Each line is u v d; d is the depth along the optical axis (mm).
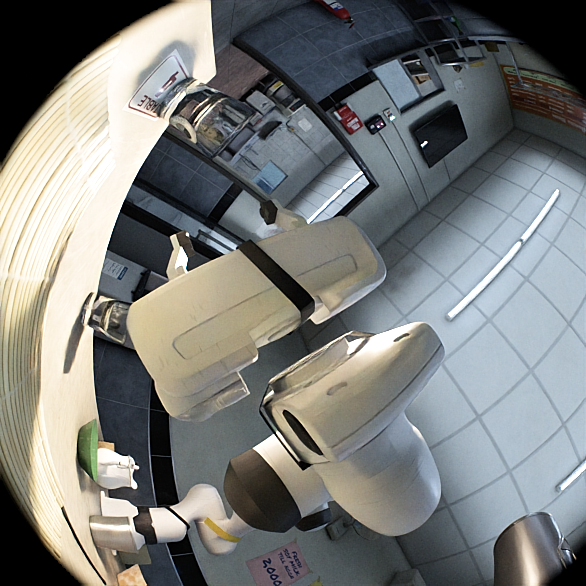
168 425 798
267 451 168
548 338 954
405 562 871
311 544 760
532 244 1169
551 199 934
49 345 58
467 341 1468
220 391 118
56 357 71
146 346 96
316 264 143
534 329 1067
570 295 834
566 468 443
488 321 1382
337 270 150
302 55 631
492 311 1378
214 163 1218
